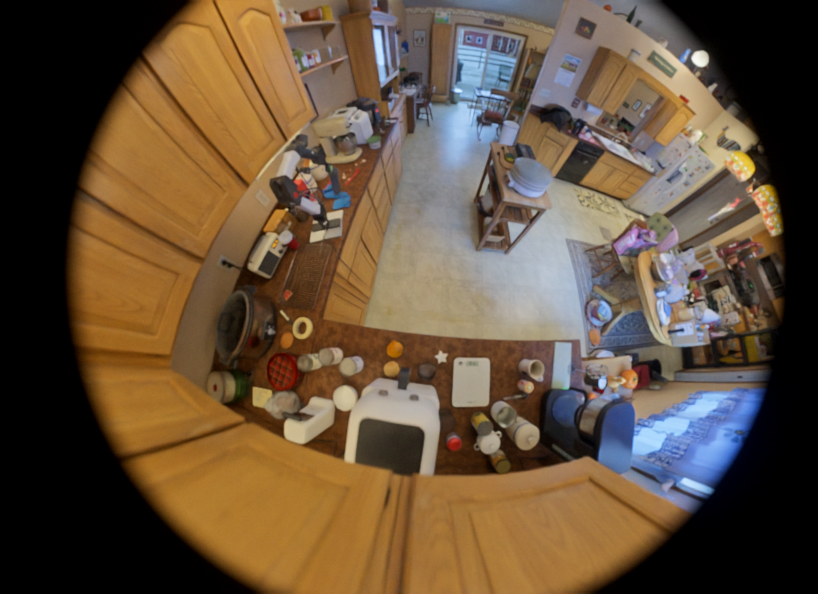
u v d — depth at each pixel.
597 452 0.295
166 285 0.279
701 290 0.905
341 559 0.062
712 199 1.332
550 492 0.162
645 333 1.548
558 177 2.634
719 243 1.116
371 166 1.263
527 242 2.073
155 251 0.238
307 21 0.533
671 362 1.339
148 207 0.199
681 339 0.736
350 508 0.134
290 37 0.557
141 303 0.199
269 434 0.234
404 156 2.750
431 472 0.340
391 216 2.197
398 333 0.787
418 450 0.353
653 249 1.493
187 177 0.295
